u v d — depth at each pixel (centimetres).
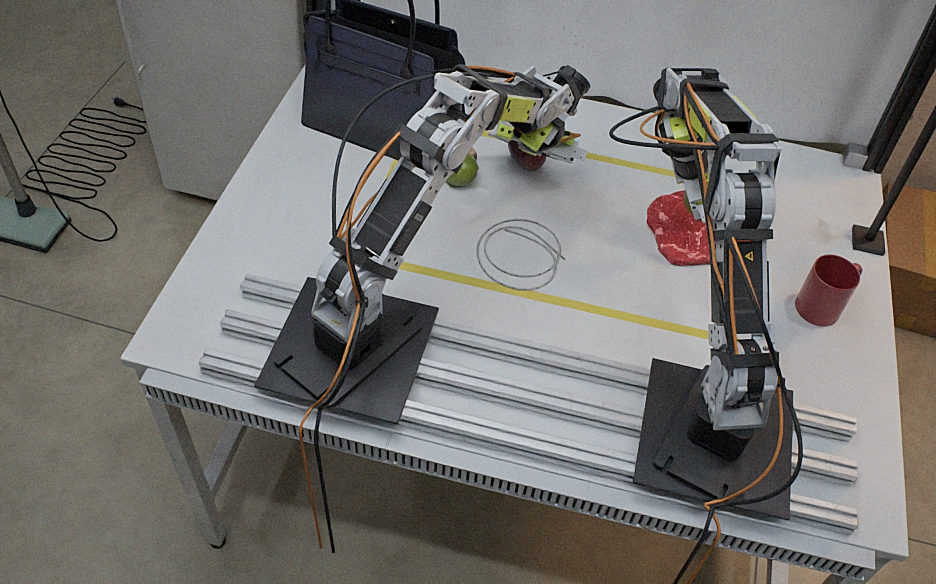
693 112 127.5
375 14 164.5
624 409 133.9
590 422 134.6
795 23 163.2
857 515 123.8
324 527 199.7
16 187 245.1
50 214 253.8
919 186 256.2
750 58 173.0
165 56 222.4
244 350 141.5
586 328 147.5
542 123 140.6
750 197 116.0
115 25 323.1
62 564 190.3
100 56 310.3
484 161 173.1
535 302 150.7
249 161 170.2
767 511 123.0
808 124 178.9
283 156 171.5
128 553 192.9
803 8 160.5
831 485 130.2
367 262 123.2
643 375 138.8
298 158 171.3
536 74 145.8
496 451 131.8
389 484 207.6
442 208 164.2
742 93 179.2
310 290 145.4
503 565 195.8
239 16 206.6
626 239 161.3
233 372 135.3
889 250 234.3
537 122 140.3
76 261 247.4
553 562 196.8
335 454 212.0
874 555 123.3
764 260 119.7
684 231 160.8
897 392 141.7
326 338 132.6
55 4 331.2
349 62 162.3
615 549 199.4
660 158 176.3
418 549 197.4
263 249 155.6
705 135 123.5
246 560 193.6
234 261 153.5
